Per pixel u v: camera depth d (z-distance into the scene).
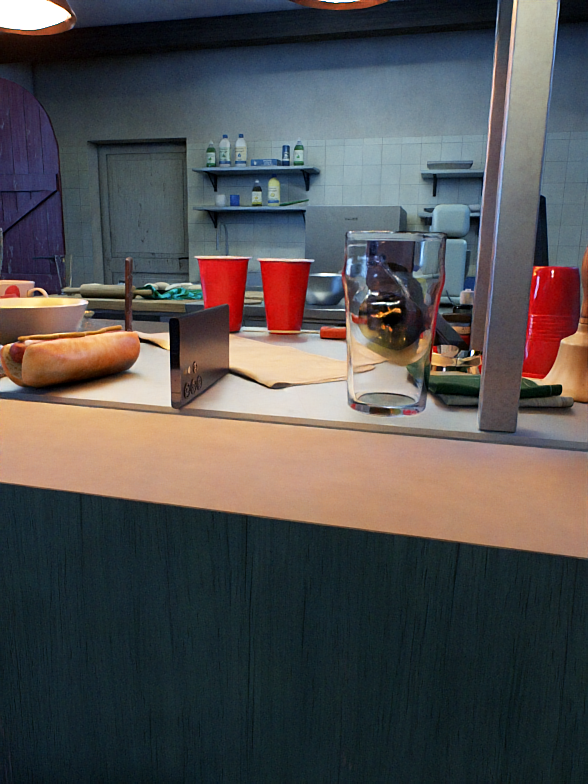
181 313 2.512
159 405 0.524
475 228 4.600
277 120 4.812
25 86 5.182
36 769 0.379
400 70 4.508
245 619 0.316
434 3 3.814
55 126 5.310
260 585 0.309
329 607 0.302
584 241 4.428
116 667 0.345
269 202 4.782
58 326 0.762
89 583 0.338
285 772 0.330
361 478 0.356
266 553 0.305
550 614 0.273
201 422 0.467
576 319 0.651
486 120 4.430
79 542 0.333
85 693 0.355
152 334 0.934
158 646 0.334
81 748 0.365
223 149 4.760
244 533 0.305
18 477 0.348
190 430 0.445
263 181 4.939
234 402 0.539
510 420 0.457
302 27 4.043
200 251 5.204
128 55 5.012
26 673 0.364
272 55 4.719
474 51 4.357
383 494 0.332
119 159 5.423
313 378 0.637
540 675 0.281
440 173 4.340
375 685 0.304
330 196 4.827
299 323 0.993
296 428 0.455
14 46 4.596
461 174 4.373
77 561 0.337
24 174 4.052
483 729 0.294
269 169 4.651
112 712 0.353
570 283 0.641
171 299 2.630
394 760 0.311
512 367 0.449
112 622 0.339
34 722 0.371
